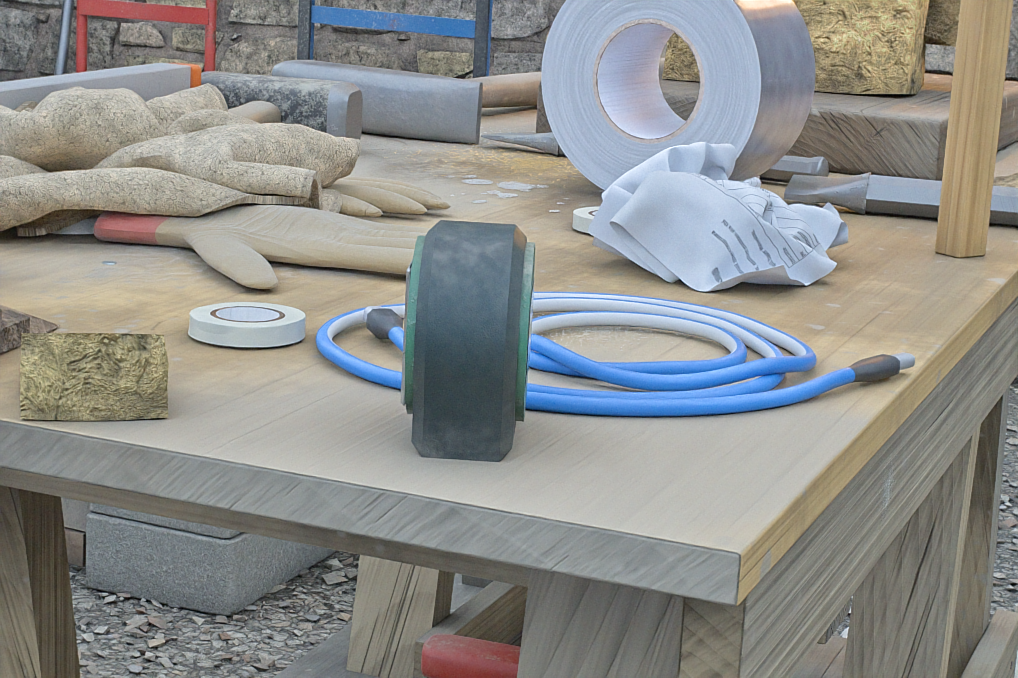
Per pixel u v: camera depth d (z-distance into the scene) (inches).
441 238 26.70
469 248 26.55
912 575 58.39
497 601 66.59
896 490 34.94
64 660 44.39
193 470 26.38
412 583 64.11
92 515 102.01
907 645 58.46
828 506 29.80
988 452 63.56
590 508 24.99
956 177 43.29
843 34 58.23
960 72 42.95
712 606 26.09
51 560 43.38
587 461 26.98
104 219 39.46
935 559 58.15
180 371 30.43
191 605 100.62
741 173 48.26
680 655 26.41
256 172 40.50
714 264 38.51
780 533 25.36
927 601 58.24
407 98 56.76
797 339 33.71
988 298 39.47
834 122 54.95
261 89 53.14
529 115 64.39
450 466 26.41
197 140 41.74
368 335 33.41
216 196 39.53
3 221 38.97
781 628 27.98
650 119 49.69
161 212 39.42
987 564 64.98
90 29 216.89
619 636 32.28
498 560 24.94
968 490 58.51
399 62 204.15
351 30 205.58
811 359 32.10
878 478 33.22
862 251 43.68
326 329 32.30
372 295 36.50
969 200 43.24
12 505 42.13
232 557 99.52
